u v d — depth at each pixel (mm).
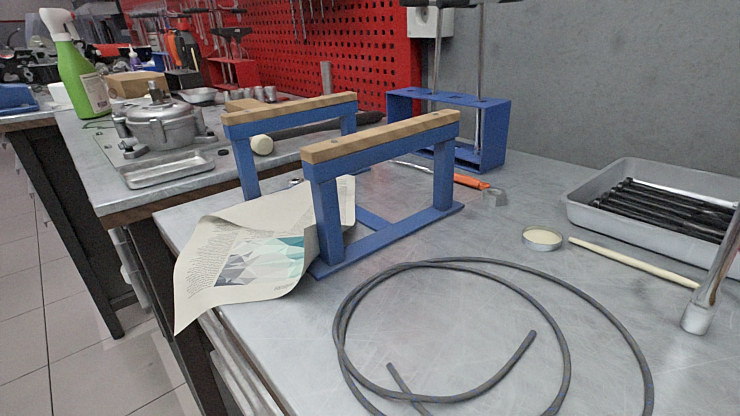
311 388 279
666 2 497
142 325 1610
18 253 2179
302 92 1212
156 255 636
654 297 350
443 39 777
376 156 393
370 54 908
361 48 926
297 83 1217
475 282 380
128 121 720
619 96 572
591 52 581
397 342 315
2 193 2995
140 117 702
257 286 388
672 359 289
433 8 716
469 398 264
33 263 2078
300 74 1184
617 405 258
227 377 587
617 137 593
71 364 1442
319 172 353
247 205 520
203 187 621
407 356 301
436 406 262
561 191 558
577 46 593
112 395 1312
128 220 567
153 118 692
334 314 347
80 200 1351
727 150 500
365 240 450
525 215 498
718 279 287
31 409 1281
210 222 508
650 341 305
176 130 729
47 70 1713
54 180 1287
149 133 714
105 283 1600
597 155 624
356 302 356
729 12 458
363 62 937
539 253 420
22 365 1450
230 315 353
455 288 373
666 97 530
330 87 913
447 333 321
